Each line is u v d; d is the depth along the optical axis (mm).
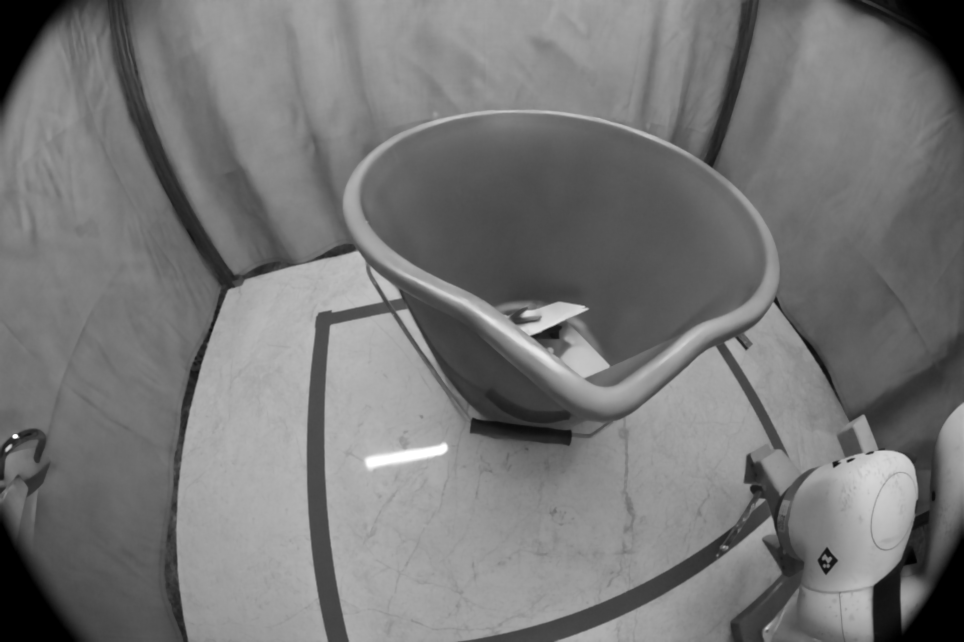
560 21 328
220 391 352
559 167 323
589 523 265
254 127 331
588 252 377
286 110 344
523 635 188
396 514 273
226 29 199
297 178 434
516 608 209
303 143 395
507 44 349
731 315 98
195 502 237
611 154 288
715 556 214
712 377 372
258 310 459
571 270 406
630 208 307
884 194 173
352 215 140
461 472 307
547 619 199
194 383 862
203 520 225
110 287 204
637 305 331
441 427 341
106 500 115
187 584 156
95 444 130
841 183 264
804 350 390
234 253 485
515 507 281
